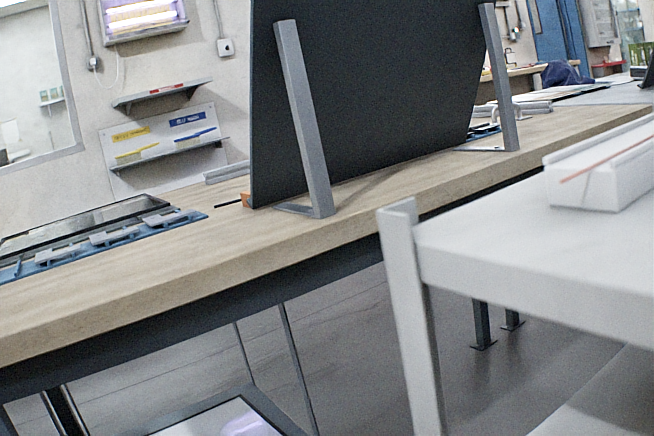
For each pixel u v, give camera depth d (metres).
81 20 2.702
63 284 0.607
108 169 2.878
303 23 0.649
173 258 0.626
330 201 0.670
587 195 0.319
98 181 2.864
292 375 1.917
